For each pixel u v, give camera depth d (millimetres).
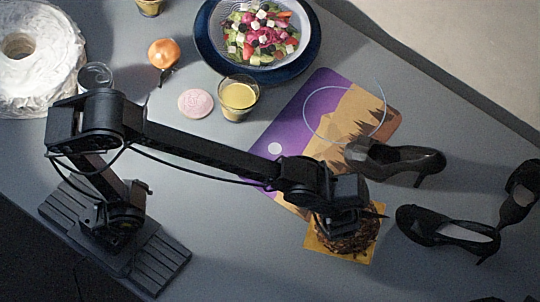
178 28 2349
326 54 2332
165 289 2123
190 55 2323
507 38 2111
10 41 2253
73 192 2154
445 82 2394
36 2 2254
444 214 2196
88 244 2107
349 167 2220
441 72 2371
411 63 2422
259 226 2178
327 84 2300
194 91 2281
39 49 2212
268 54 2283
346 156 2199
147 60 2317
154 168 2221
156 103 2278
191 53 2325
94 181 1824
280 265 2147
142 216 1954
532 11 1990
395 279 2141
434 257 2160
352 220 1909
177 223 2176
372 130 2261
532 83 2179
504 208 2063
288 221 2183
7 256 2917
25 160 2222
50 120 1644
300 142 2247
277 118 2267
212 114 2271
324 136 2254
